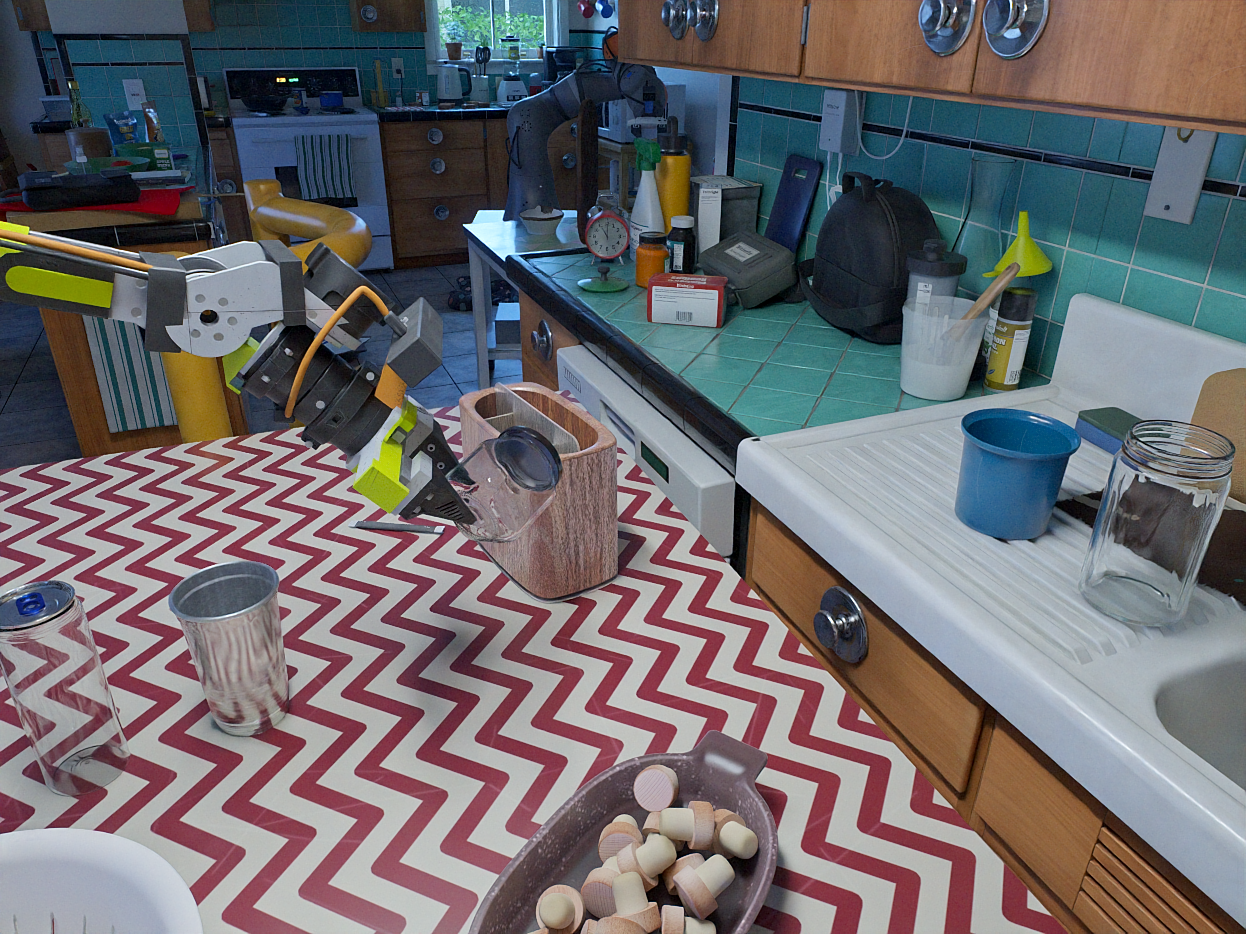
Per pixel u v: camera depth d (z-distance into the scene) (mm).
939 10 1029
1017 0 960
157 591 903
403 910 584
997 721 820
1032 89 964
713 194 1894
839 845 633
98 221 2275
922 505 1030
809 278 1910
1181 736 811
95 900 506
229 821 647
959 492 984
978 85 1031
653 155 1893
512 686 780
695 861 576
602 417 1519
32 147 4971
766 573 1183
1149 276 1199
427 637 840
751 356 1465
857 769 697
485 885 601
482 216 3570
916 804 667
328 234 1659
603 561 903
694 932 539
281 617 866
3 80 4799
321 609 879
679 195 2008
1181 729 807
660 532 1016
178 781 680
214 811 655
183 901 476
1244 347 1078
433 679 787
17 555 961
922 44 1101
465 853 624
